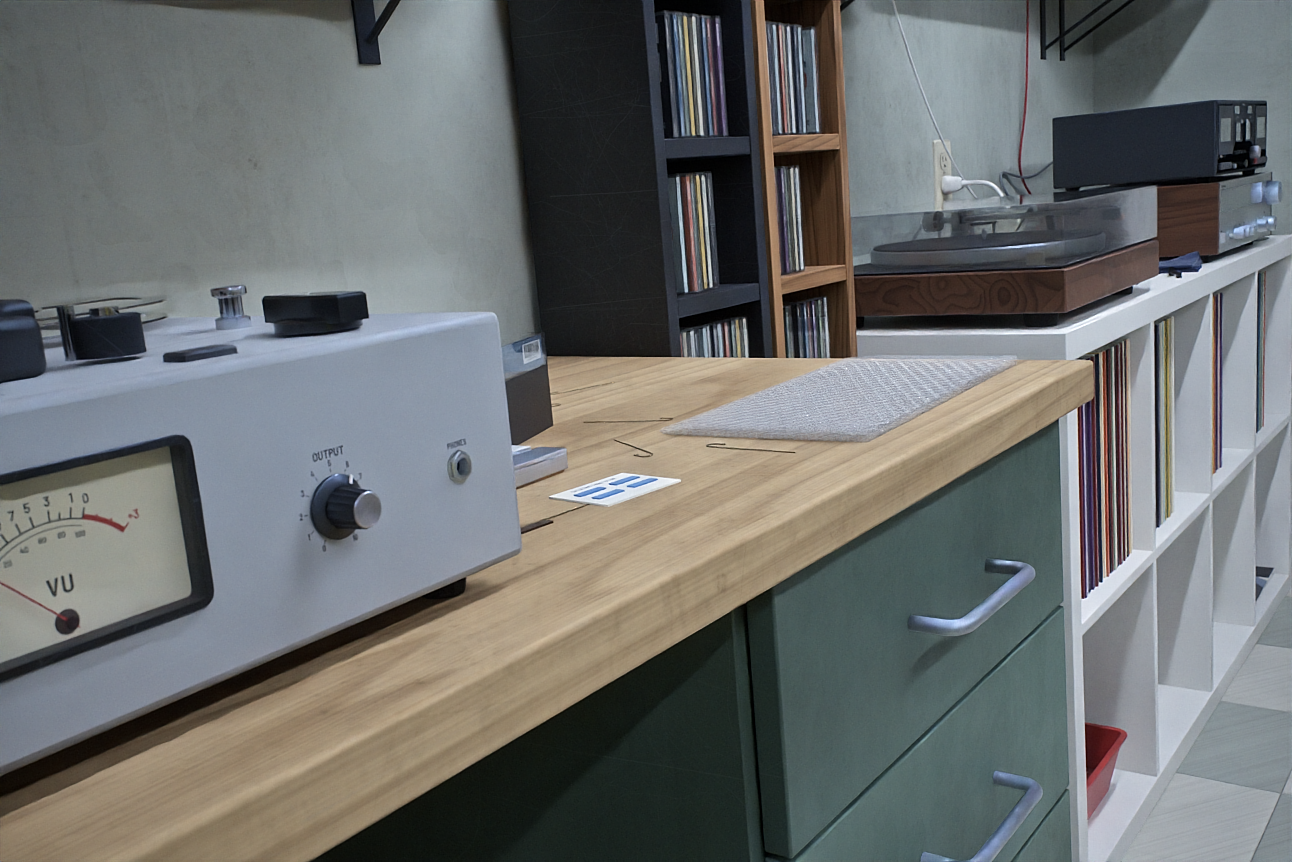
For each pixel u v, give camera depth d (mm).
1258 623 2479
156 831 349
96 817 361
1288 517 2707
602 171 1268
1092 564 1690
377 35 1158
